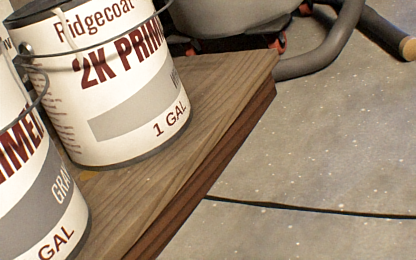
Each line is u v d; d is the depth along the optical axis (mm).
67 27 434
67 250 364
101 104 462
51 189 366
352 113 546
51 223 355
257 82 582
